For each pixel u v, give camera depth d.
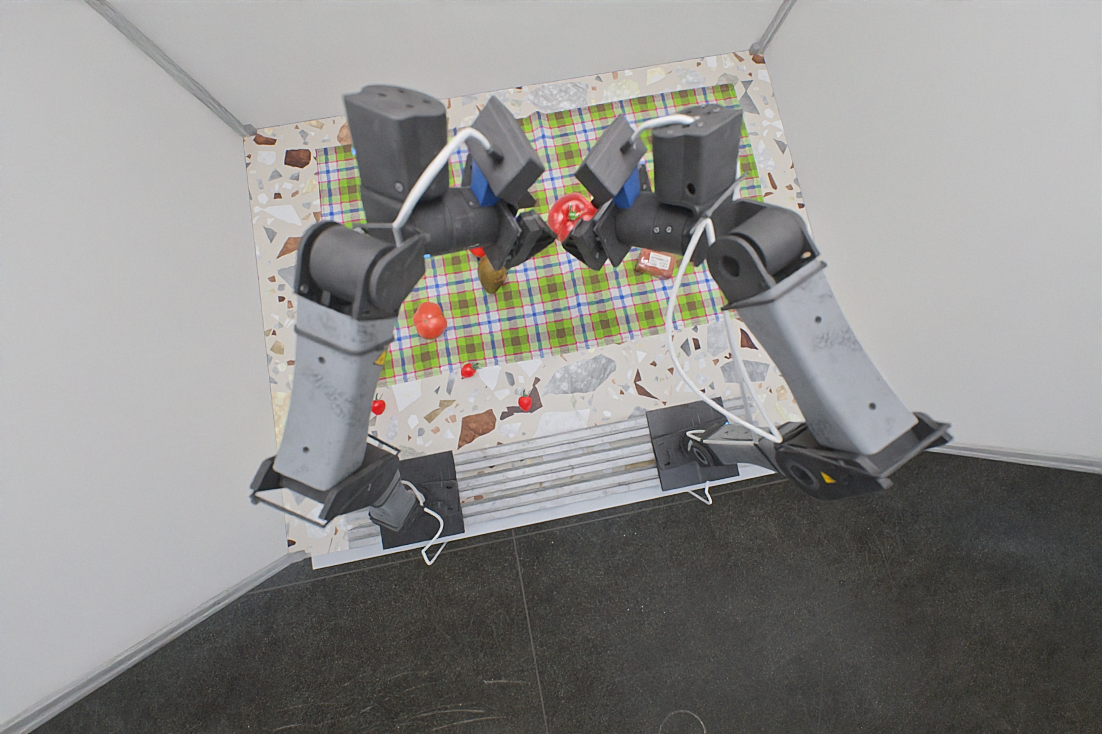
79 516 0.425
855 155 0.687
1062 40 0.419
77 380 0.447
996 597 1.448
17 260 0.413
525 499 0.708
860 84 0.654
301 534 0.731
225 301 0.688
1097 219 0.418
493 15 0.681
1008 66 0.465
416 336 0.778
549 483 0.751
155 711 1.347
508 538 1.437
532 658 1.391
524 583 1.420
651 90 0.851
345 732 1.352
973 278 0.543
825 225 0.782
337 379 0.257
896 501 1.481
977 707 1.403
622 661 1.396
